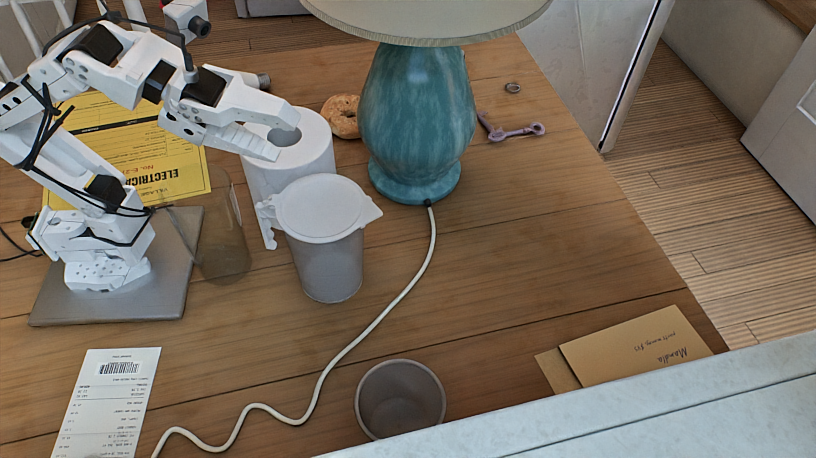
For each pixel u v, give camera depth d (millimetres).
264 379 604
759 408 400
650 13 1476
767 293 1585
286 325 646
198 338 633
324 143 672
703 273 1623
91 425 569
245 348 626
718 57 2097
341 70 952
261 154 486
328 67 956
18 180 777
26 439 560
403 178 729
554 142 851
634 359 622
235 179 788
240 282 681
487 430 385
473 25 483
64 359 614
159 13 2415
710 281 1606
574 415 393
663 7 1466
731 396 405
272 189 671
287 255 708
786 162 1801
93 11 2412
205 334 636
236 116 439
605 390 405
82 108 874
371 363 618
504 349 633
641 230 746
